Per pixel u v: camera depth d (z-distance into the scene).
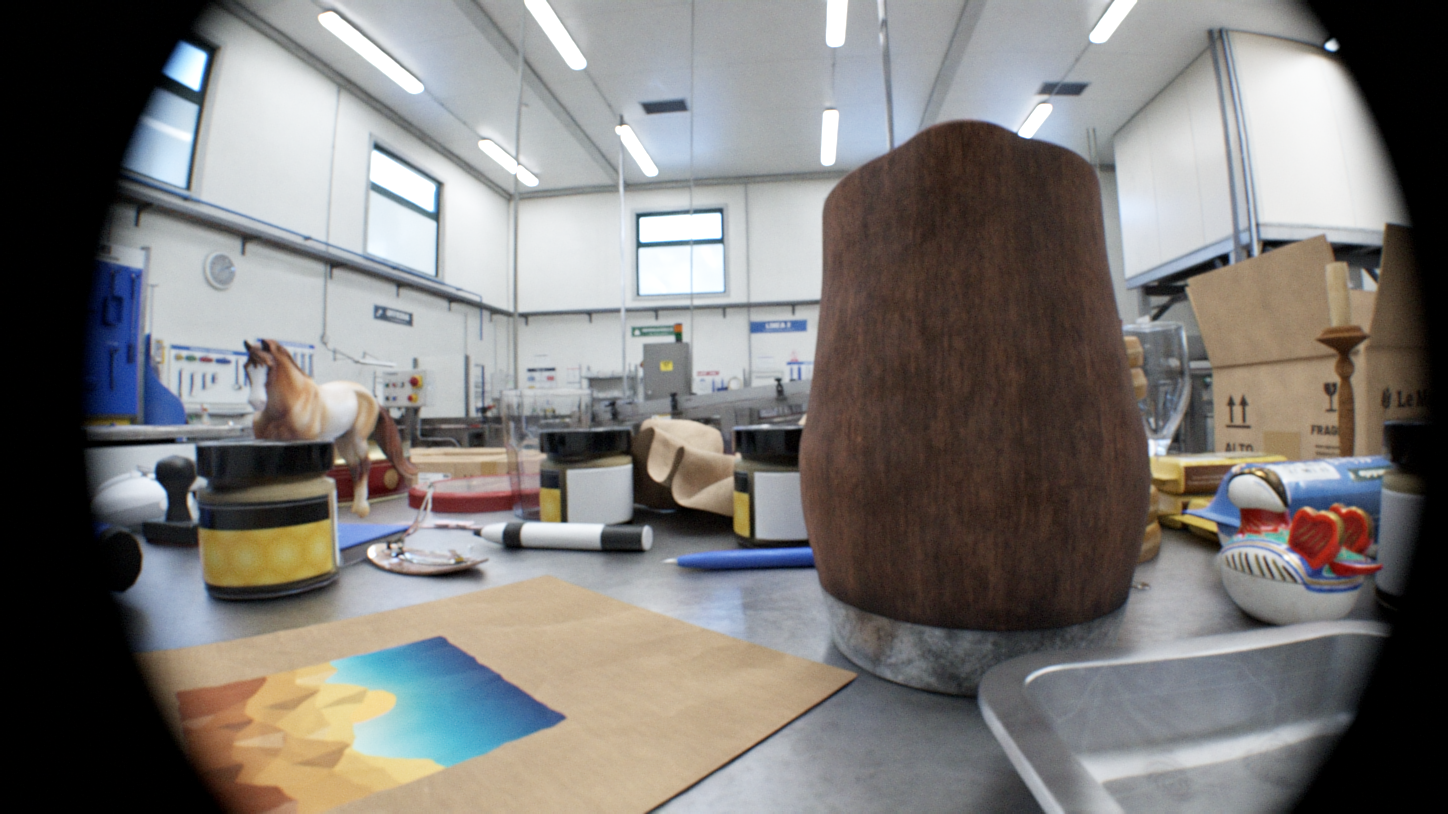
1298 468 0.269
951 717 0.167
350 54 5.847
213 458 0.262
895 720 0.167
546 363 10.383
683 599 0.287
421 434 3.483
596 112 7.675
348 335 6.593
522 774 0.140
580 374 9.913
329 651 0.210
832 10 5.555
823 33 6.100
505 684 0.191
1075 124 8.099
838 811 0.127
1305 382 0.457
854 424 0.191
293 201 5.717
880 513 0.183
